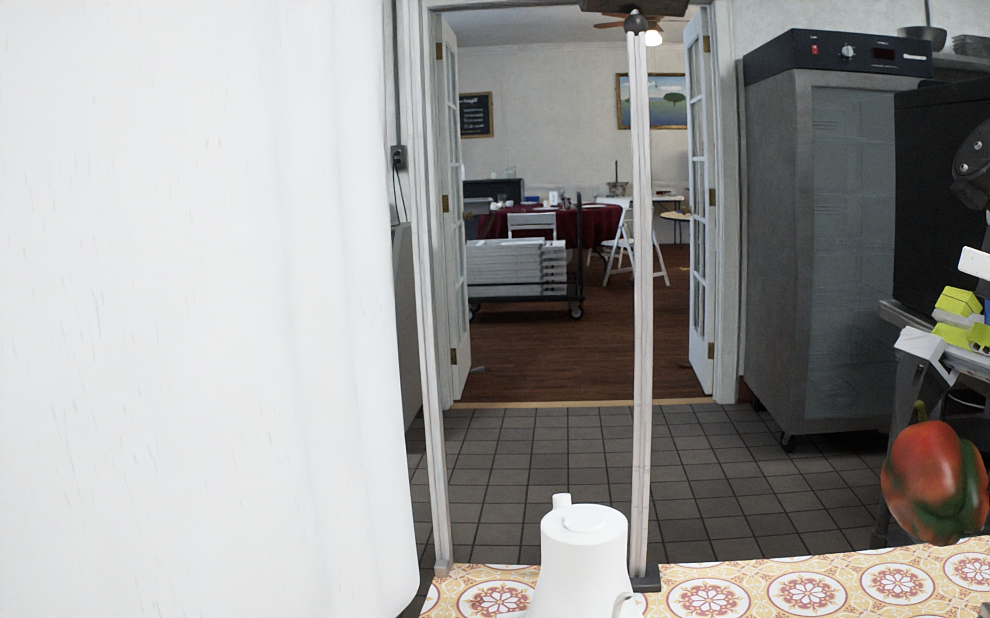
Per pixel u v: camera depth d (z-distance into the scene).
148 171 0.348
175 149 0.372
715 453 2.984
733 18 3.210
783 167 2.735
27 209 0.247
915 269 1.476
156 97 0.350
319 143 0.588
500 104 10.472
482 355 4.779
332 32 0.606
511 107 10.468
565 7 7.695
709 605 0.805
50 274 0.265
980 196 0.408
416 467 3.009
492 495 2.721
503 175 10.687
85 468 0.283
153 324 0.357
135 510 0.333
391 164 3.466
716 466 2.852
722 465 2.856
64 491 0.262
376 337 0.763
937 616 0.698
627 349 4.766
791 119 2.575
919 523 0.396
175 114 0.369
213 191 0.405
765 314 3.116
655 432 3.277
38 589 0.228
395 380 0.822
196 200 0.393
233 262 0.427
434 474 0.902
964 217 1.232
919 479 0.400
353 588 0.661
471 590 0.877
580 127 10.442
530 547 2.315
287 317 0.515
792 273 2.694
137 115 0.334
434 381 0.874
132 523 0.328
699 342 3.968
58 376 0.268
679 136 10.336
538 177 10.648
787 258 2.754
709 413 3.475
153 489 0.351
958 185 0.416
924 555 0.835
